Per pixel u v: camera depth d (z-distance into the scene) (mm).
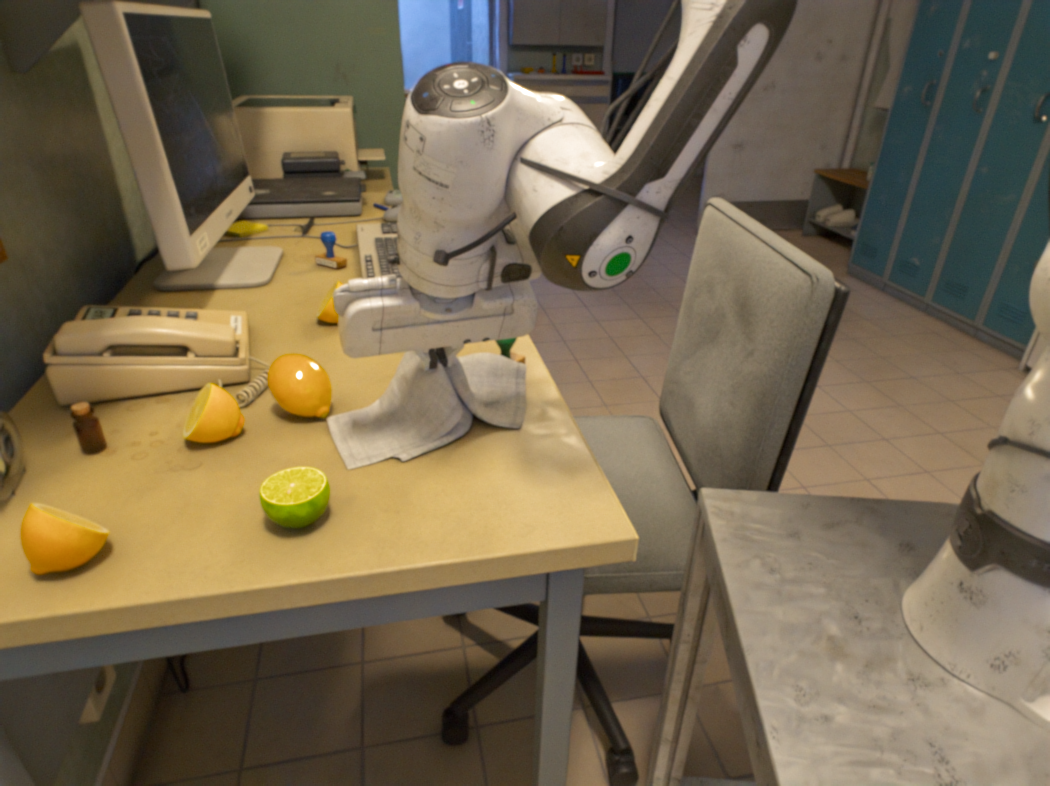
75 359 749
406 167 506
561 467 687
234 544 575
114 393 779
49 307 1009
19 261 936
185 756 1174
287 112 1860
